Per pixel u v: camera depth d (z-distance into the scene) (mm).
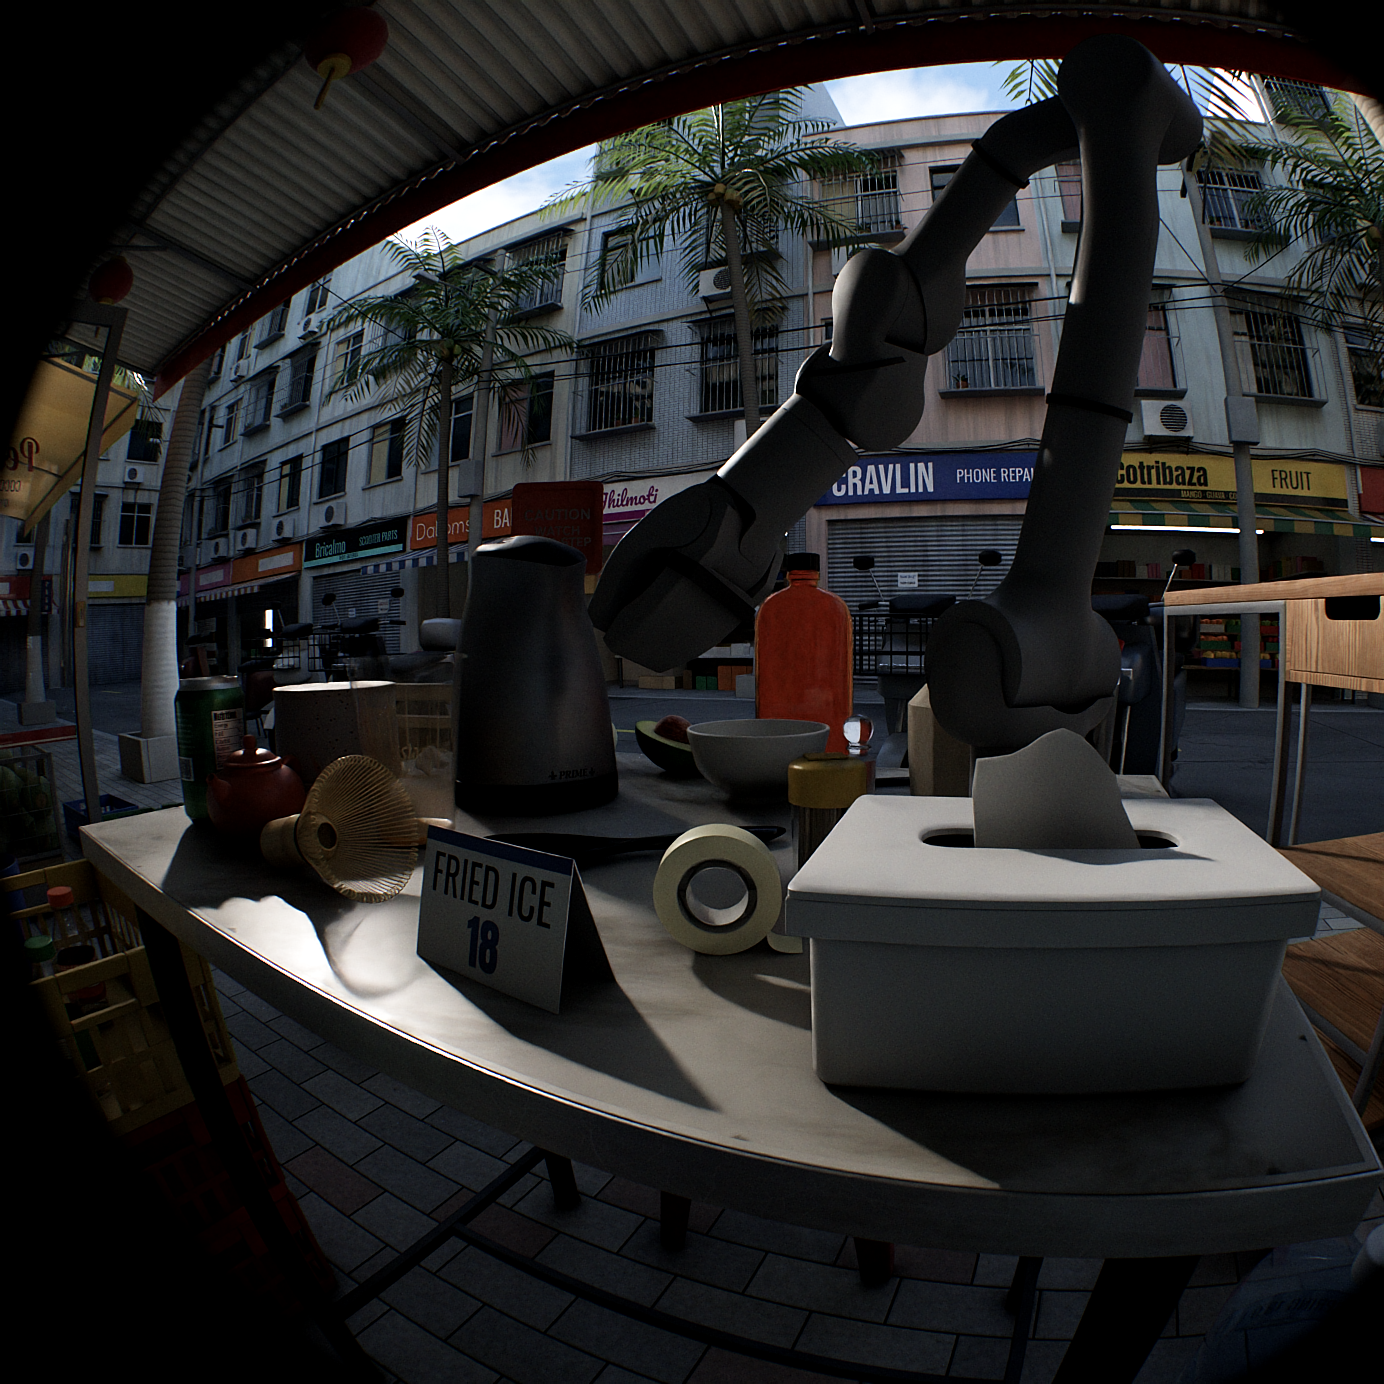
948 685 368
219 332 2425
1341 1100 152
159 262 1835
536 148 1738
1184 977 178
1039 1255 147
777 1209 171
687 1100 199
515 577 554
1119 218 303
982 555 3083
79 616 1587
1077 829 237
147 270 1845
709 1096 201
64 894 534
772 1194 171
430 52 1314
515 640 555
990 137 357
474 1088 205
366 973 258
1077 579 367
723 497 490
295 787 415
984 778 238
